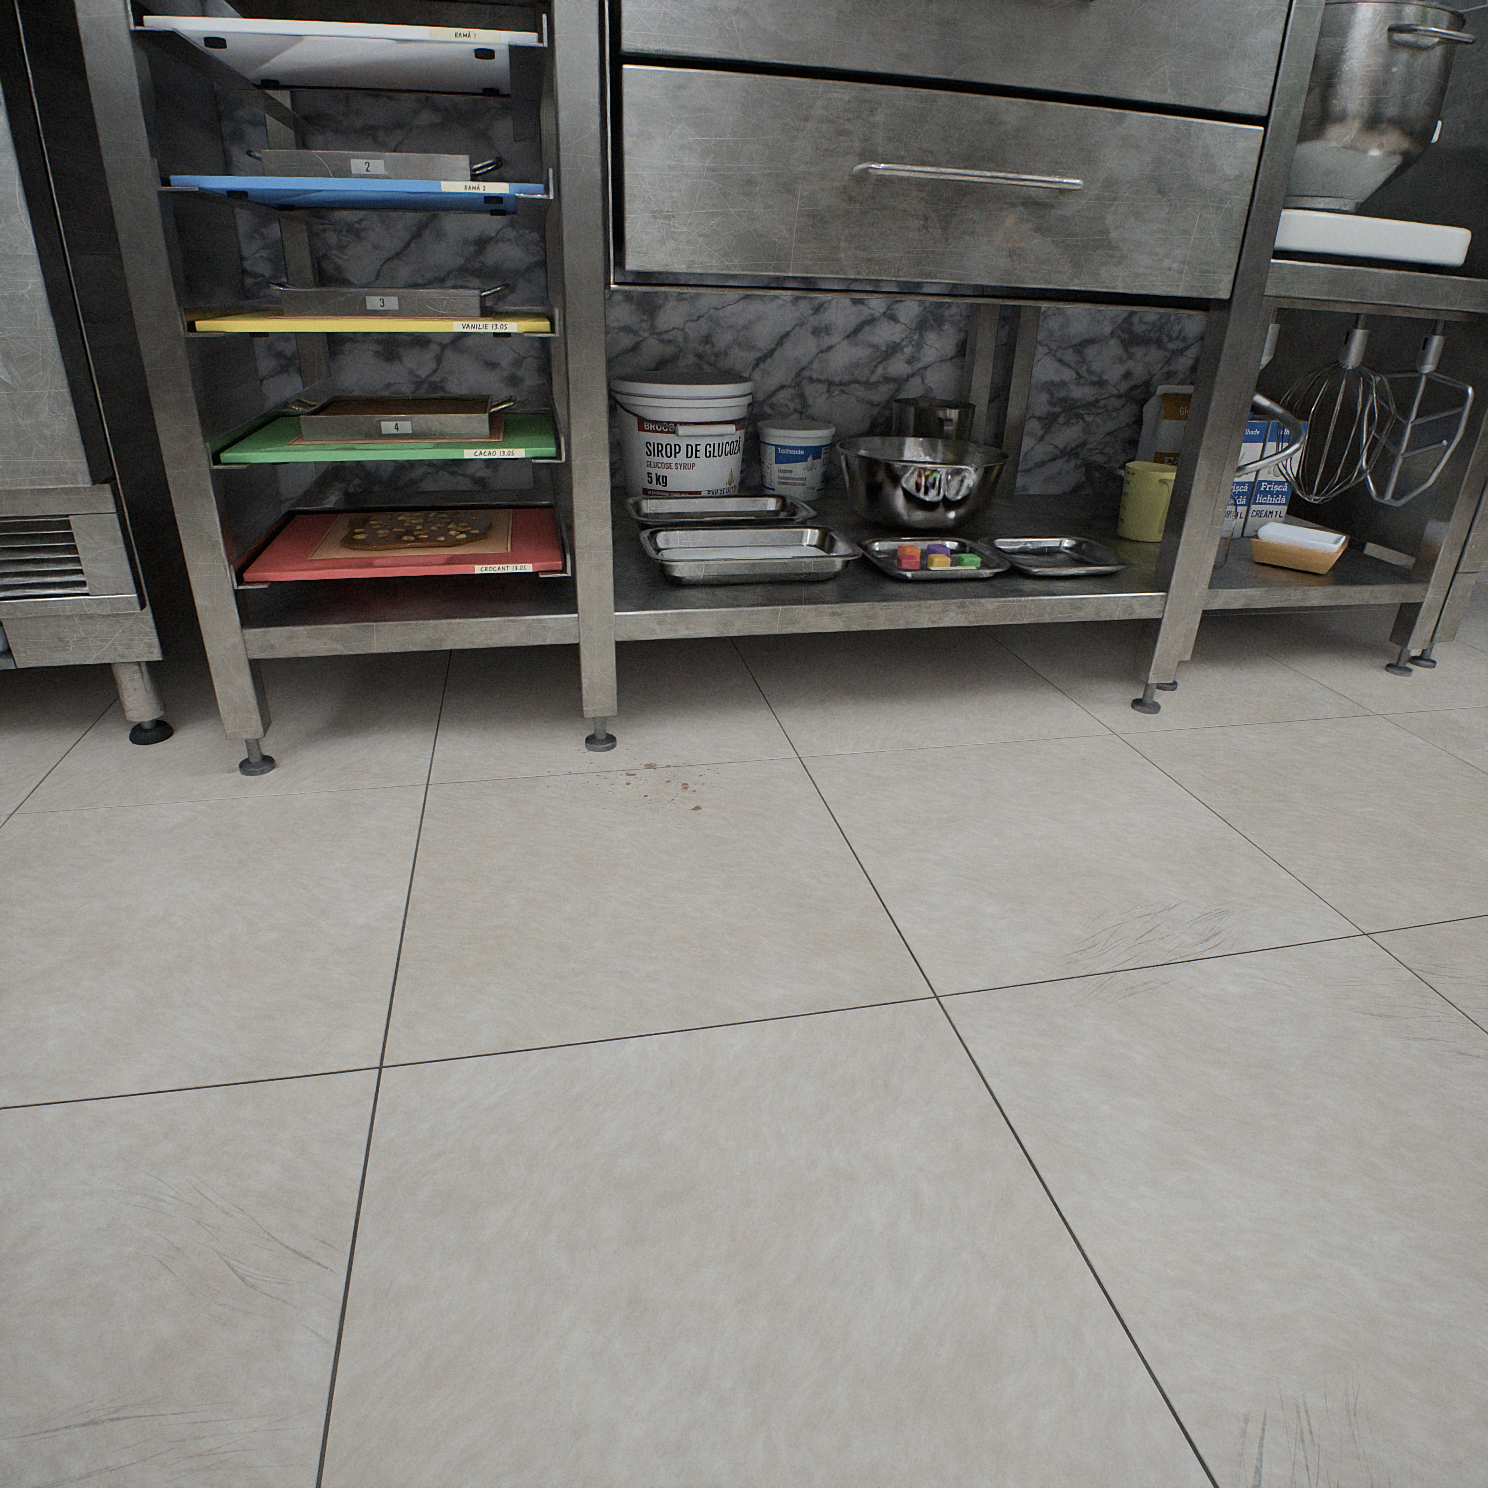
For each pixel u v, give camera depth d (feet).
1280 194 3.221
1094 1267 1.764
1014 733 3.905
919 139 2.909
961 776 3.548
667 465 4.704
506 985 2.432
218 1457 1.410
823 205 2.938
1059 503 5.734
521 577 3.756
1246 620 5.388
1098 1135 2.050
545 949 2.568
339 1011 2.319
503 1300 1.673
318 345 4.654
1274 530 4.728
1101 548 4.246
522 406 5.232
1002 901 2.835
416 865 2.906
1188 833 3.223
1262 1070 2.233
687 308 5.188
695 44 2.670
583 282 2.892
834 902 2.806
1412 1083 2.198
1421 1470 1.432
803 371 5.475
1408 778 3.650
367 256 4.742
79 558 3.144
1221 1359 1.603
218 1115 2.014
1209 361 3.512
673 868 2.940
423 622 3.269
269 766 3.399
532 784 3.389
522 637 3.368
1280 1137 2.050
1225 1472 1.437
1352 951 2.654
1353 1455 1.456
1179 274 3.276
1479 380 4.087
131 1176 1.862
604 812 3.230
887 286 5.360
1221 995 2.475
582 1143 1.995
